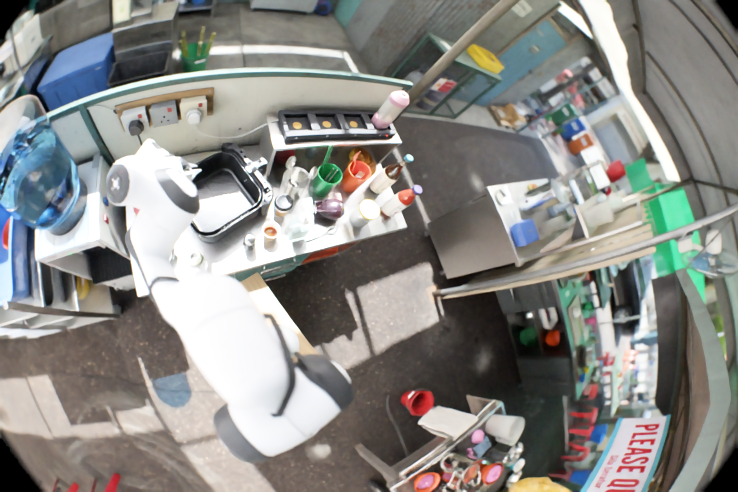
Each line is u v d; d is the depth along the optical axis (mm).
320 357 338
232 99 681
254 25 2251
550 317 2303
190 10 1685
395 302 2019
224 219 818
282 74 661
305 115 853
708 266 453
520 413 2317
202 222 777
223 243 809
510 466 1039
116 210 662
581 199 2309
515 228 1575
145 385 1011
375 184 1105
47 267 517
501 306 2428
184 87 532
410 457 1286
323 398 290
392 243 2175
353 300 1867
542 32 2098
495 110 3960
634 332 4236
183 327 237
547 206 1639
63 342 745
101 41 755
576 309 1861
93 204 498
